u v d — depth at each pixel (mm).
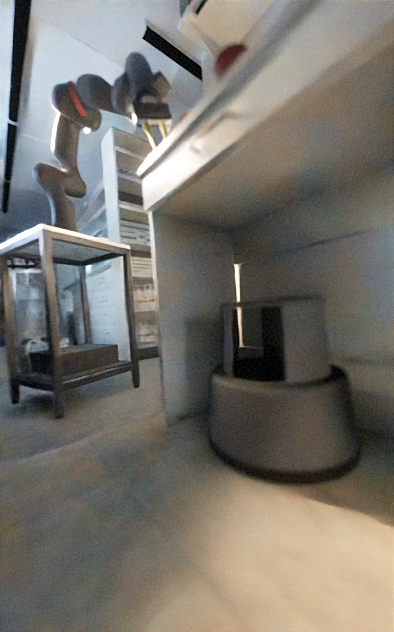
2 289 1195
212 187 697
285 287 930
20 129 2409
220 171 619
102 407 1092
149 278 2395
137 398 1181
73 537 447
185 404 911
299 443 541
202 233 978
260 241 968
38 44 1684
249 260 1017
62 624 320
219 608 326
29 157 2824
